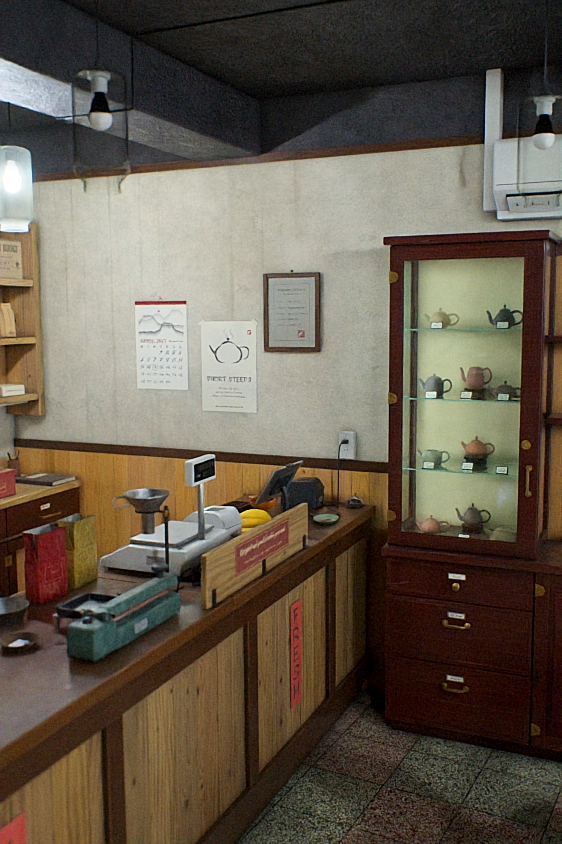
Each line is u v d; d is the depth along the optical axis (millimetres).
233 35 3038
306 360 4024
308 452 4074
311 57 3305
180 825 2509
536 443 3272
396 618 3563
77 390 4583
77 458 4621
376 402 3907
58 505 4453
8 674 2110
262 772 2994
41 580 2610
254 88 3752
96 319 4481
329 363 3979
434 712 3542
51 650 2259
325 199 3895
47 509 4374
